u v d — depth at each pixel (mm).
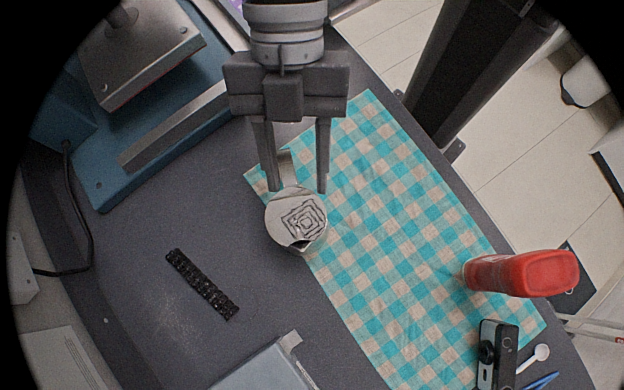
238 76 232
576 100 1374
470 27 600
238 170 449
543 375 427
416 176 449
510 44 564
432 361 427
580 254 1352
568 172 1386
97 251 437
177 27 344
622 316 1063
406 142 454
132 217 442
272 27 196
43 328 301
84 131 403
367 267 438
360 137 454
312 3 188
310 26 202
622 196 1345
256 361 378
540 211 1367
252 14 191
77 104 379
